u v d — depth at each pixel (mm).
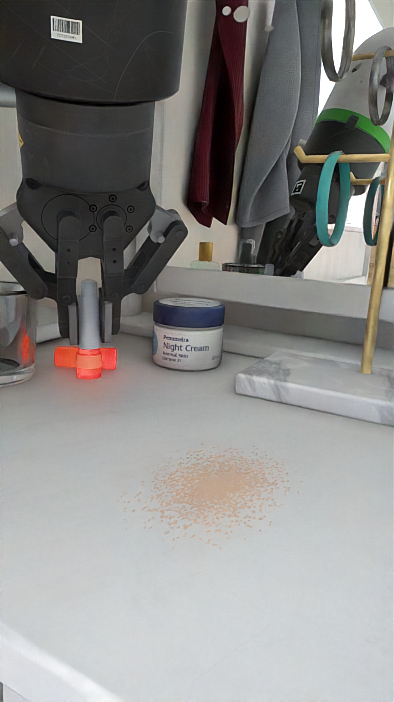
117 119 253
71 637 143
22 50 221
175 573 172
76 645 140
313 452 273
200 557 181
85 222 309
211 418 314
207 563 178
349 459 266
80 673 132
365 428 311
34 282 324
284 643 145
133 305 577
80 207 302
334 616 156
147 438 280
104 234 308
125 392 355
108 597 159
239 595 163
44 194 291
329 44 325
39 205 294
